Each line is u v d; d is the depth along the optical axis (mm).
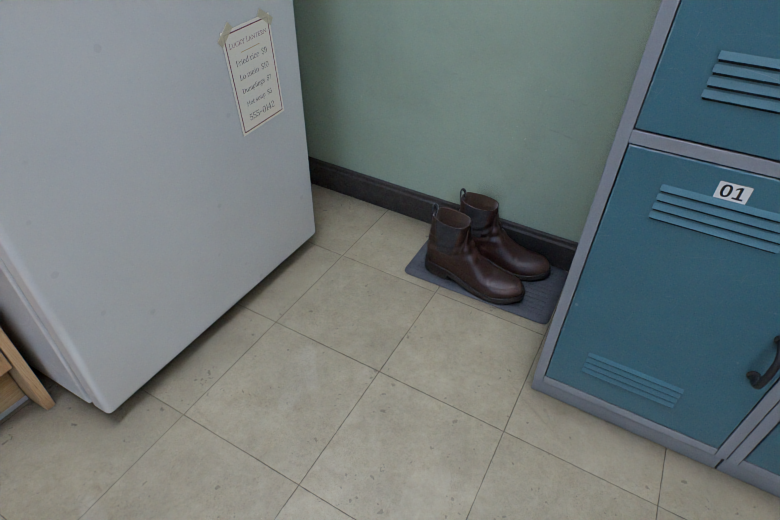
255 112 1096
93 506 931
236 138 1073
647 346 916
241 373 1160
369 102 1481
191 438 1036
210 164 1033
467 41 1237
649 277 836
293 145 1257
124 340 989
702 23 611
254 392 1123
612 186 791
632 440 1058
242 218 1178
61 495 944
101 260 883
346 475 985
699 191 721
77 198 807
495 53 1220
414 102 1406
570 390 1077
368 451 1024
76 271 848
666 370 925
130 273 947
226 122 1033
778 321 772
